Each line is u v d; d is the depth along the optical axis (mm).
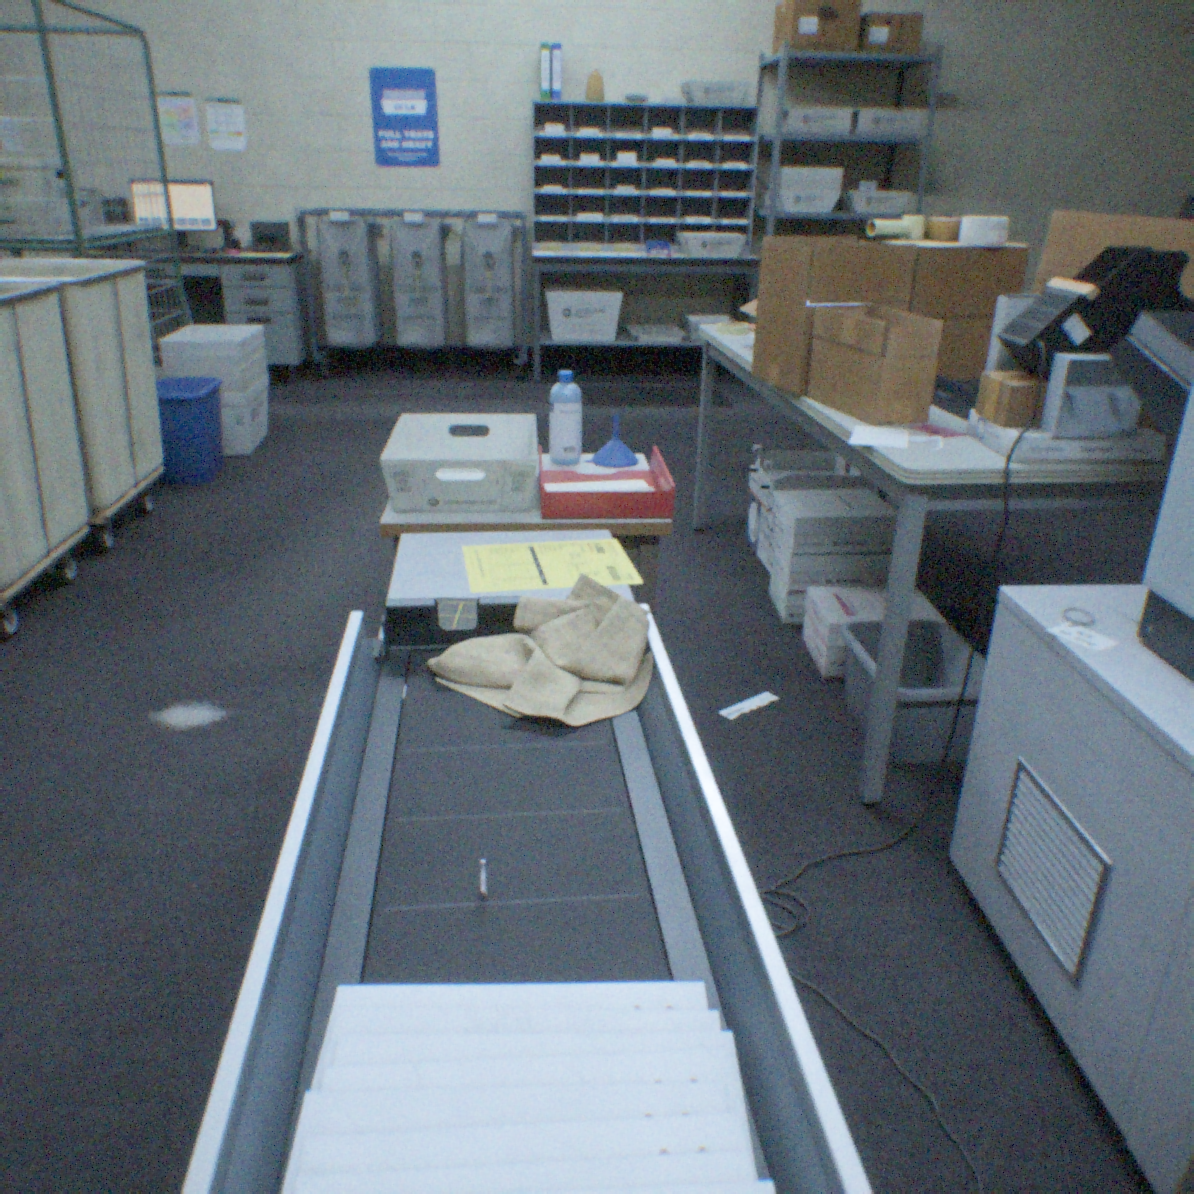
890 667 1972
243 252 5951
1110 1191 1315
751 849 1969
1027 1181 1326
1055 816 1487
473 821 834
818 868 1919
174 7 5835
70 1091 1428
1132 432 1825
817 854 1958
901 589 1906
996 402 1891
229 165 6181
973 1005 1607
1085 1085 1469
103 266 3524
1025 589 1644
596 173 6319
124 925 1741
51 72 3388
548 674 1014
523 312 6080
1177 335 1506
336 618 2941
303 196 6278
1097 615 1551
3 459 2604
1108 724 1354
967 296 2398
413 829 822
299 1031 625
